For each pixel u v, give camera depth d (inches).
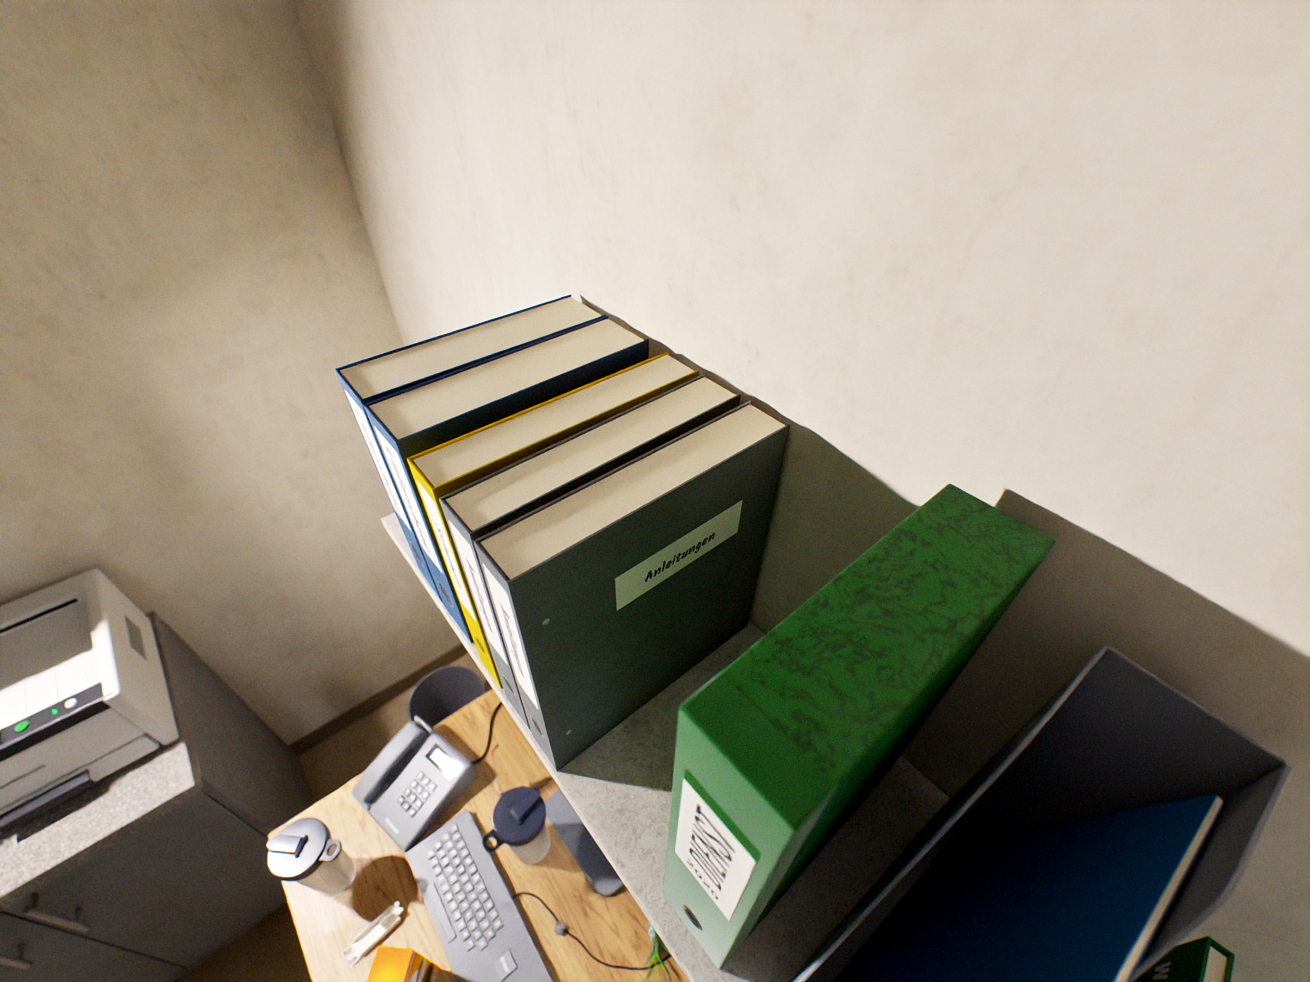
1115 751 15.17
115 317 44.33
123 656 46.55
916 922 17.99
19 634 47.31
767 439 19.92
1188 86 9.94
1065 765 16.63
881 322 16.40
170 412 49.98
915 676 11.43
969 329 14.58
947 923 16.56
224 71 40.97
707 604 24.29
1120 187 11.19
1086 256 12.07
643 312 25.01
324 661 76.14
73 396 45.26
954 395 15.65
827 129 15.18
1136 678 13.92
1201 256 10.73
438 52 28.89
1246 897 15.41
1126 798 15.49
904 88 13.35
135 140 40.01
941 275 14.54
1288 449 10.95
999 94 12.03
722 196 18.87
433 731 52.66
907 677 11.41
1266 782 12.26
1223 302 10.77
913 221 14.50
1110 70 10.59
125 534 52.86
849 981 17.86
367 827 49.32
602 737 24.72
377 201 46.34
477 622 22.77
